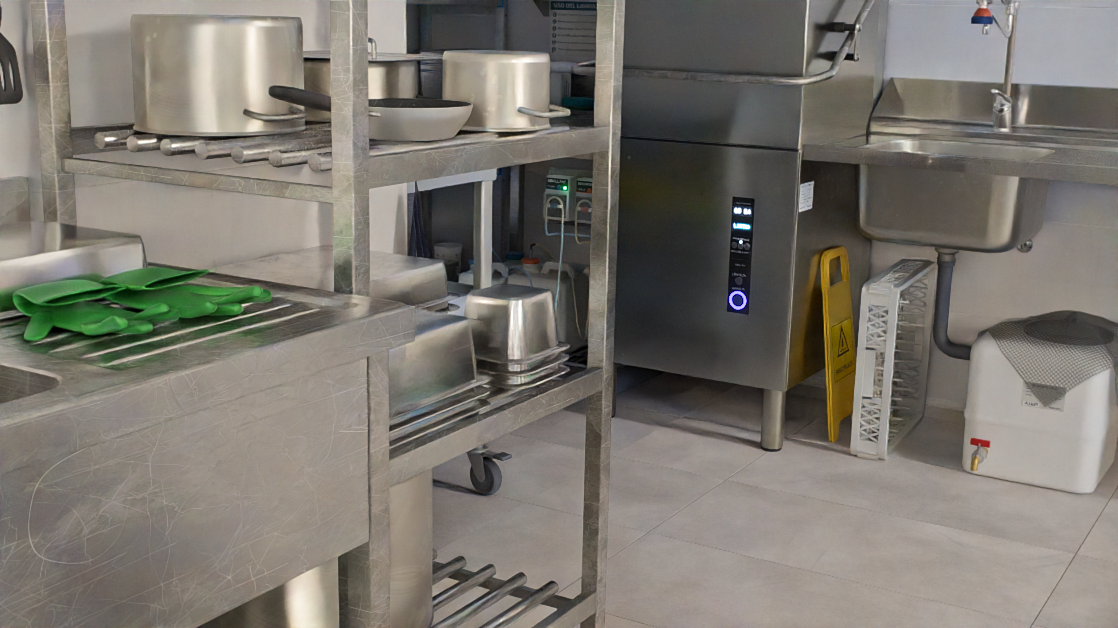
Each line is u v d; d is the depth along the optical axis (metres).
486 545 3.200
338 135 1.736
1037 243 4.164
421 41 5.166
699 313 3.949
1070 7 3.997
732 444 3.977
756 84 3.733
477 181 3.346
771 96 3.717
